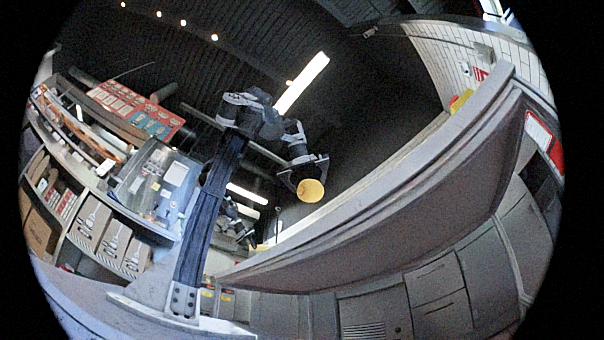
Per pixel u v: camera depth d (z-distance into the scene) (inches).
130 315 3.44
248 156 165.93
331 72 109.14
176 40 80.65
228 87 115.42
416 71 54.30
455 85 32.86
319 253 11.96
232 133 23.29
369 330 26.81
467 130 5.26
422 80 55.74
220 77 108.93
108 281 20.49
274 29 86.63
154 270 8.12
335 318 36.15
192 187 62.13
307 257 12.61
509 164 5.59
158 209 46.93
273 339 7.75
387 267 25.25
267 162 173.91
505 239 9.14
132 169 45.50
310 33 88.83
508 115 2.84
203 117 79.43
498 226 11.30
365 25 55.93
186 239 11.38
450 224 14.01
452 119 6.02
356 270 23.14
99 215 21.96
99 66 65.49
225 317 88.81
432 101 62.16
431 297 20.26
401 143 74.39
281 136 19.28
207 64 100.90
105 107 42.55
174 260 9.68
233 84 115.20
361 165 94.03
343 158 111.15
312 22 82.67
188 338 4.34
